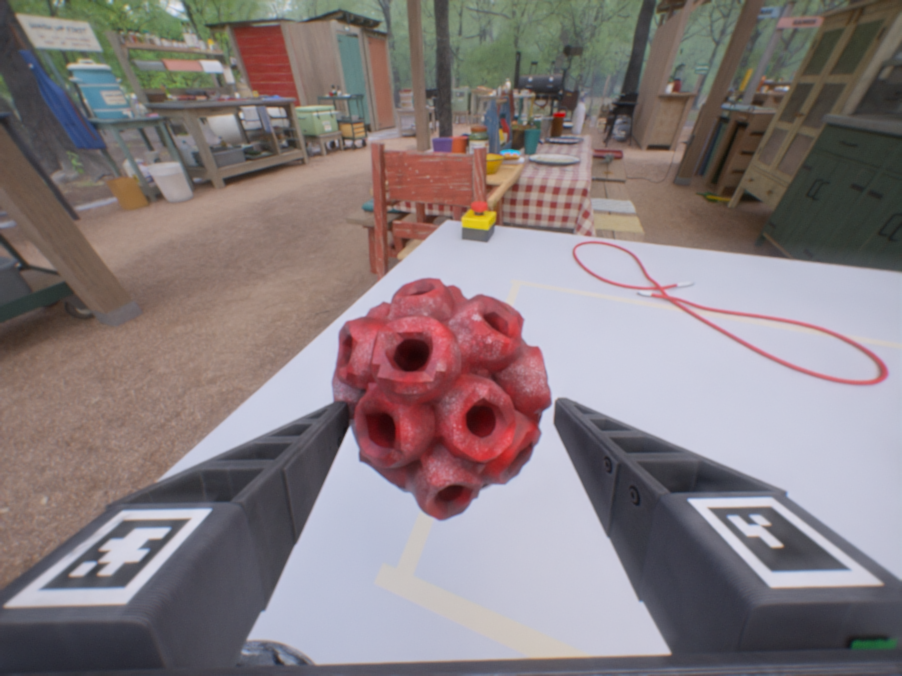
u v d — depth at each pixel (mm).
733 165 3542
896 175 1595
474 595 242
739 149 3450
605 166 2983
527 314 535
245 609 67
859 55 2141
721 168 4131
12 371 1525
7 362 1575
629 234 1647
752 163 3155
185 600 52
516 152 1403
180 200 3705
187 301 2010
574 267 670
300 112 5637
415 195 1044
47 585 50
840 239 1837
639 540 75
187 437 1234
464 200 1002
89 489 1077
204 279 2233
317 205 3587
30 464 1150
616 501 86
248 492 70
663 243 2691
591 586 246
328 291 2098
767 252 2539
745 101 4619
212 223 3134
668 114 6001
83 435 1244
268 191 4067
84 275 1636
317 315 1881
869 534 273
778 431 354
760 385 407
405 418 105
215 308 1945
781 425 360
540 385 125
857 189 1791
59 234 1528
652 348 465
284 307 1950
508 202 1453
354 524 281
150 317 1870
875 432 352
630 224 1761
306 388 407
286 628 228
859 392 397
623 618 231
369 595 242
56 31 3054
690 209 3404
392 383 99
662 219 3161
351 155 6084
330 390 404
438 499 120
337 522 283
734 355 452
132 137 8229
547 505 293
